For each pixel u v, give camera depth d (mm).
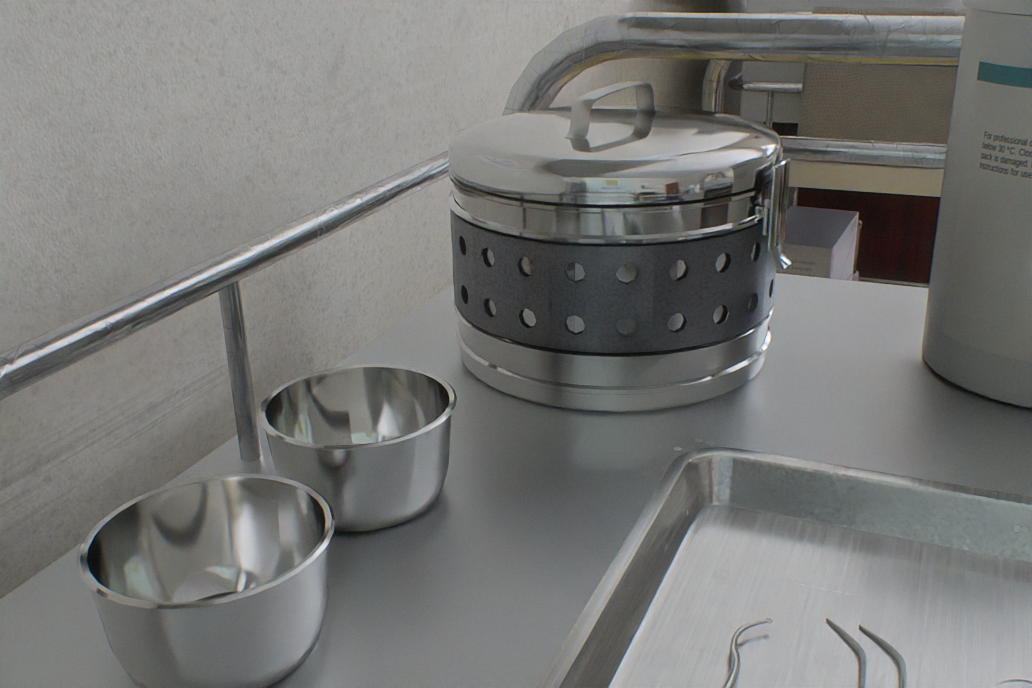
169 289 365
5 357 308
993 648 305
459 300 489
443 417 371
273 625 289
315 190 611
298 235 429
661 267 431
